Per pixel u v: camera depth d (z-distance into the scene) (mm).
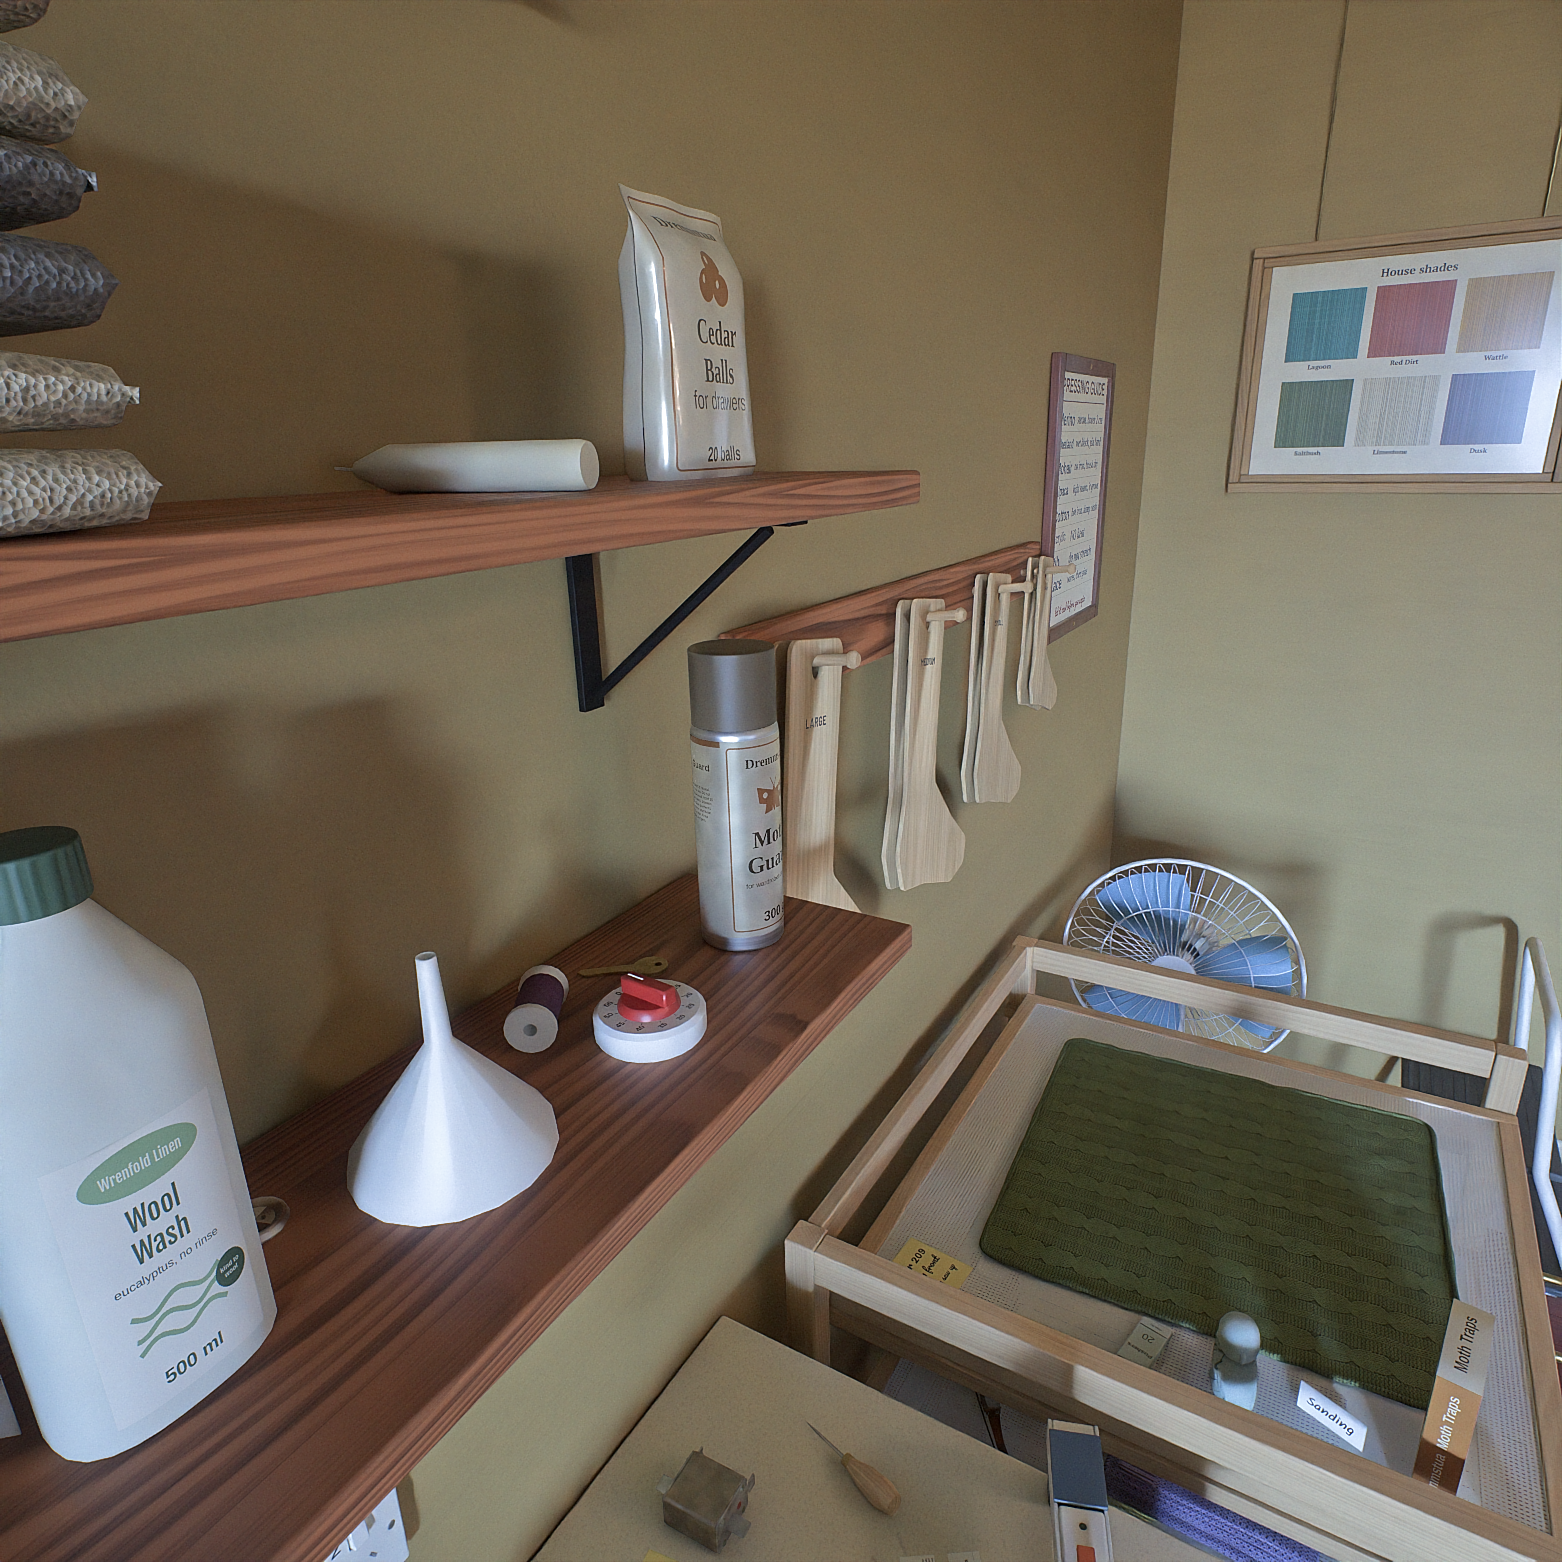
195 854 459
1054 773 1760
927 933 1316
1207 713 2098
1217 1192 1147
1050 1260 1059
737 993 625
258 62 433
